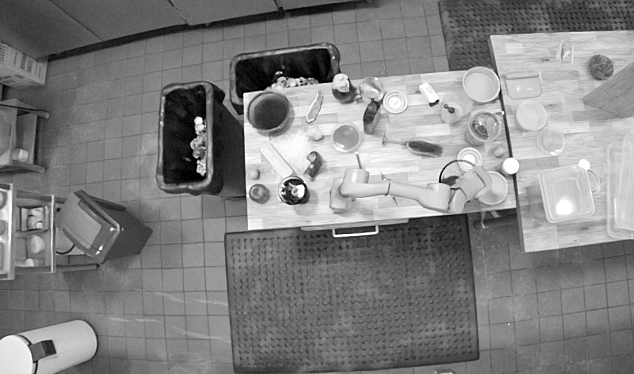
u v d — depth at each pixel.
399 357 2.207
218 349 2.339
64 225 2.049
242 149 2.278
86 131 2.699
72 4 2.105
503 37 1.500
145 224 2.524
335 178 1.384
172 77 2.672
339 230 2.355
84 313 2.485
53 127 2.748
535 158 1.412
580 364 2.059
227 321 2.360
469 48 2.440
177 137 1.878
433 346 2.181
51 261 2.066
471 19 2.462
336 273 2.330
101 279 2.505
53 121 2.756
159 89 2.670
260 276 2.367
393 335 2.220
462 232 2.265
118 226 2.071
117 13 2.278
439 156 1.478
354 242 2.332
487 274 2.220
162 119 1.757
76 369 2.427
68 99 2.768
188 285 2.425
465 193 1.091
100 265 2.522
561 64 1.453
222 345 2.340
